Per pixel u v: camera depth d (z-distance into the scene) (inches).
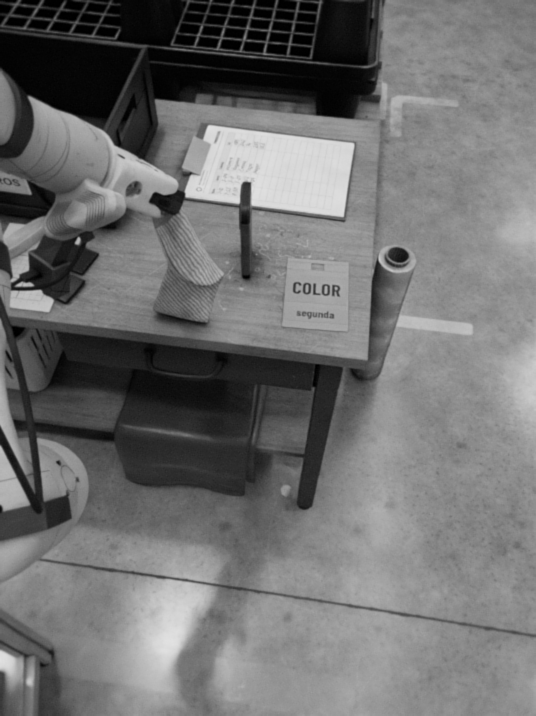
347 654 55.08
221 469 57.16
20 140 20.06
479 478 64.74
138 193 25.78
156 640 55.49
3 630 43.47
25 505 16.44
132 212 44.17
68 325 38.62
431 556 60.06
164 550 59.97
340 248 42.48
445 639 55.93
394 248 56.82
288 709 52.66
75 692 53.19
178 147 48.40
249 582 58.39
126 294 39.84
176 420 56.53
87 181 23.47
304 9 59.85
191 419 56.65
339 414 68.79
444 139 97.09
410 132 98.00
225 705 52.76
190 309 37.39
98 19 57.67
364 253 42.24
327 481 64.24
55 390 59.17
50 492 17.23
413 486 64.09
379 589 58.23
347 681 53.90
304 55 55.58
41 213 42.73
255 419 57.36
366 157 48.07
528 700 53.43
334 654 55.06
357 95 56.82
